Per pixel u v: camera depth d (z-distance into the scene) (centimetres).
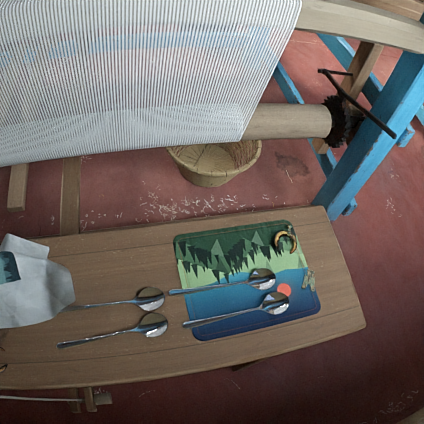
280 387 96.6
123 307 50.3
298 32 210.5
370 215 135.0
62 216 75.8
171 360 47.2
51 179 125.0
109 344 47.1
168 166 134.4
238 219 60.7
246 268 56.0
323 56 197.3
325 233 61.5
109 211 121.2
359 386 98.0
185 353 48.0
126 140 79.9
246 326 51.0
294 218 62.3
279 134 88.7
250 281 54.6
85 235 55.6
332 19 51.1
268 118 85.6
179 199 127.2
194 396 92.8
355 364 102.1
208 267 55.3
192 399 92.3
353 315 53.7
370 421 91.4
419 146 165.8
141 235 56.9
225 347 49.1
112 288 51.6
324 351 103.9
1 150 69.8
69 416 84.2
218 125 79.8
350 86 97.5
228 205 128.5
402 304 115.4
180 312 51.1
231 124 83.8
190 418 89.1
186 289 52.6
